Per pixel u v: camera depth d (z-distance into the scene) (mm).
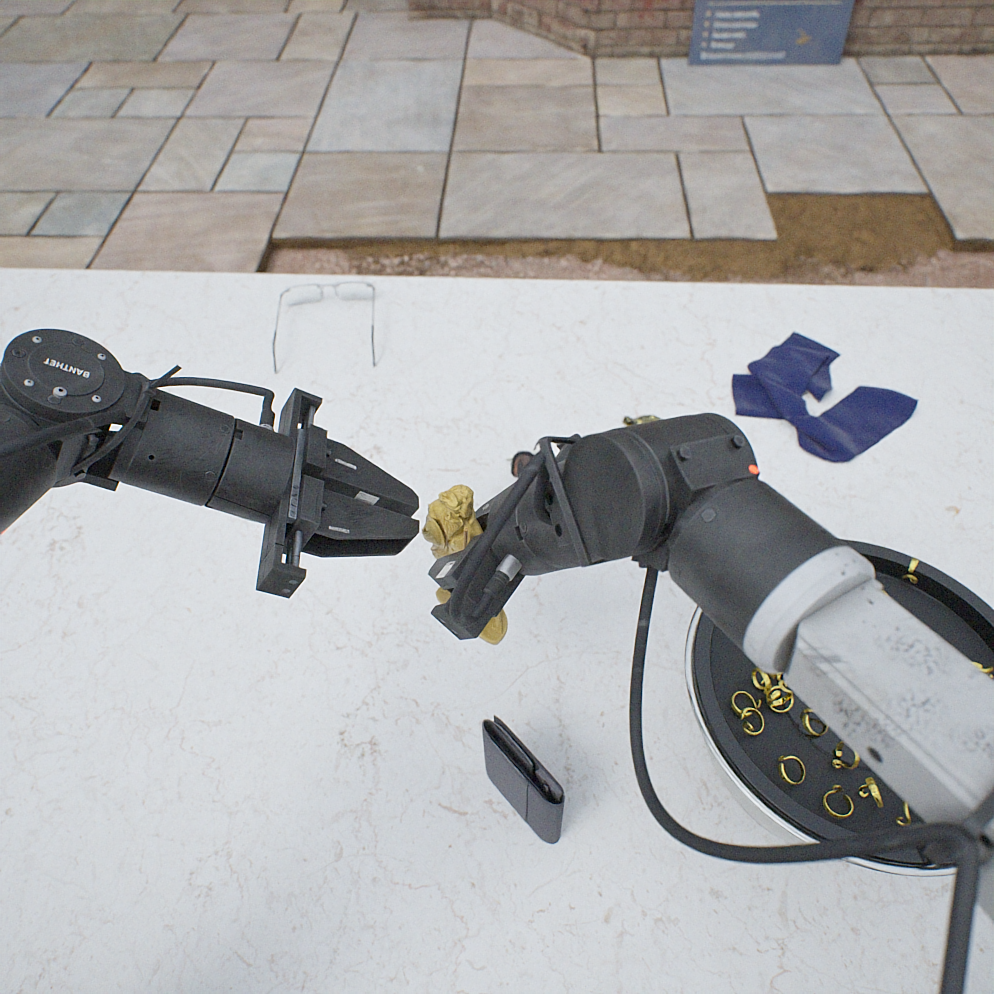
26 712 749
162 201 2944
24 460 376
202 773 708
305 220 2839
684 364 1031
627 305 1111
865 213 2806
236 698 752
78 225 2856
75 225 2857
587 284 1144
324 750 718
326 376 1034
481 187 2950
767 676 595
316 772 706
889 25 3476
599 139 3191
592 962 608
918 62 3518
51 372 400
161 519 891
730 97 3353
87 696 757
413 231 2778
